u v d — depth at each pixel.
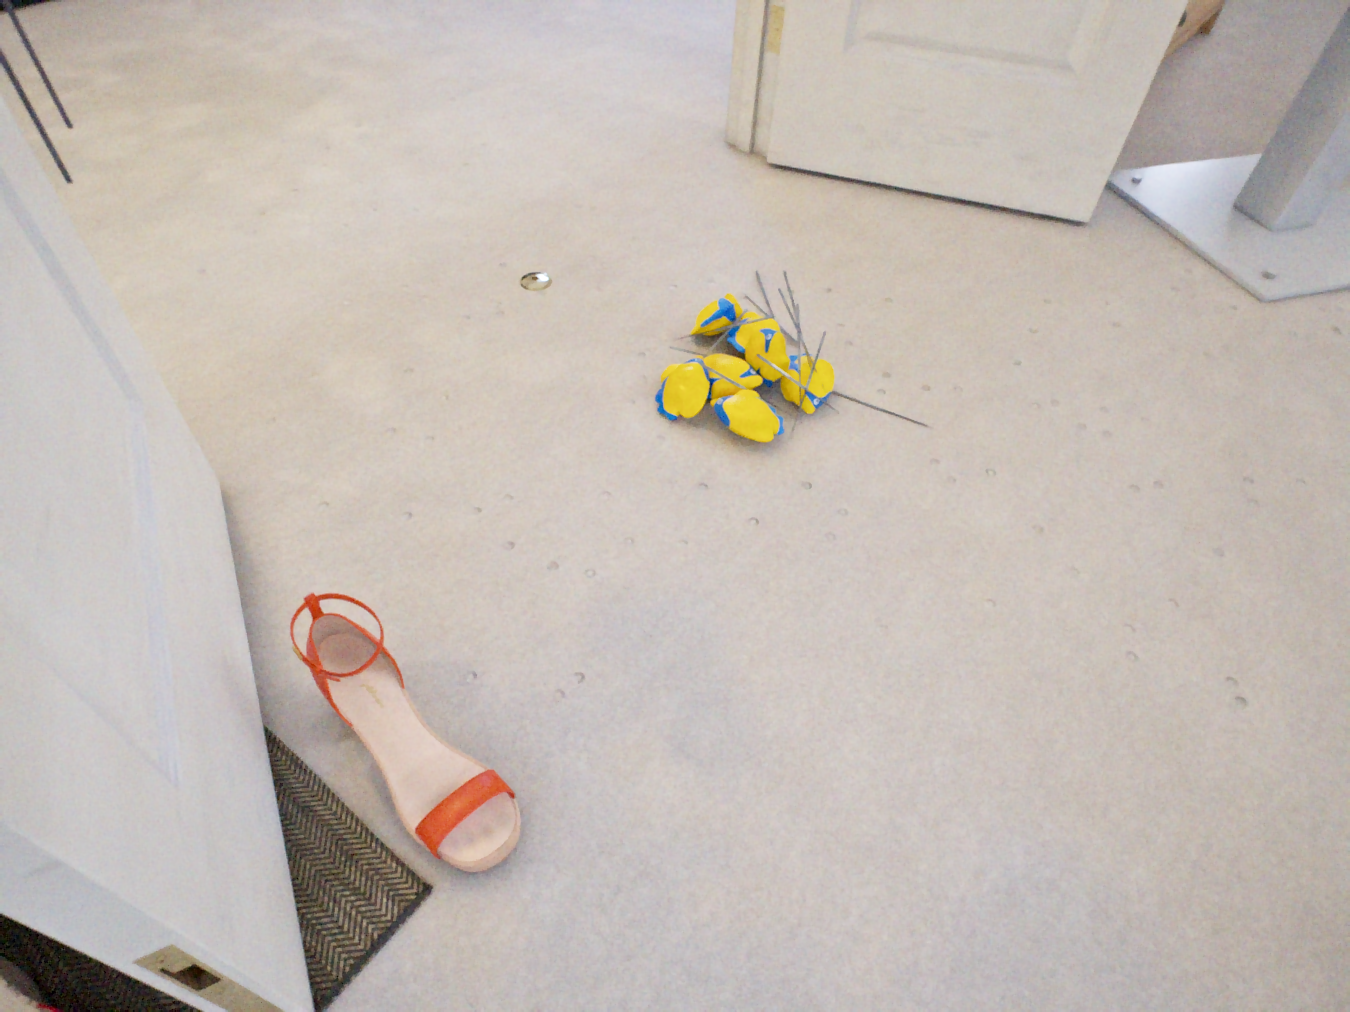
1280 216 1.447
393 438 1.029
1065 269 1.373
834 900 0.677
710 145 1.640
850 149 1.504
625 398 1.100
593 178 1.523
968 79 1.360
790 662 0.831
